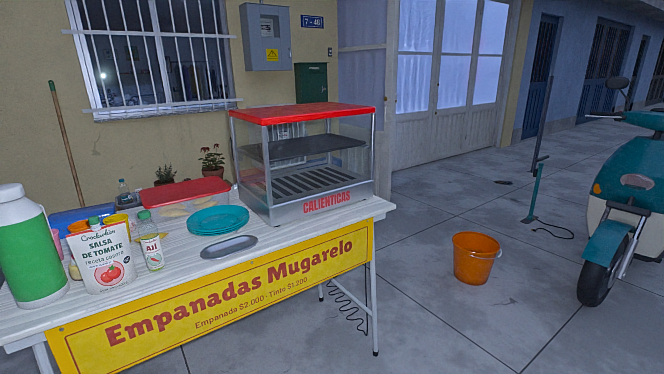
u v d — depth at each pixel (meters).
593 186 1.861
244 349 1.546
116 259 0.736
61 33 1.895
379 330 1.645
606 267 1.558
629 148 1.706
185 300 0.831
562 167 4.256
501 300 1.834
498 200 3.233
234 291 0.910
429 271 2.119
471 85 4.682
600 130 6.717
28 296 0.675
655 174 1.593
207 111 2.481
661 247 1.693
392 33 2.521
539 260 2.206
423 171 4.209
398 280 2.036
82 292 0.741
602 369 1.387
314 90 2.896
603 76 7.533
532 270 2.099
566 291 1.890
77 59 1.971
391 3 2.464
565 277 2.018
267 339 1.603
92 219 0.697
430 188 3.601
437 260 2.239
